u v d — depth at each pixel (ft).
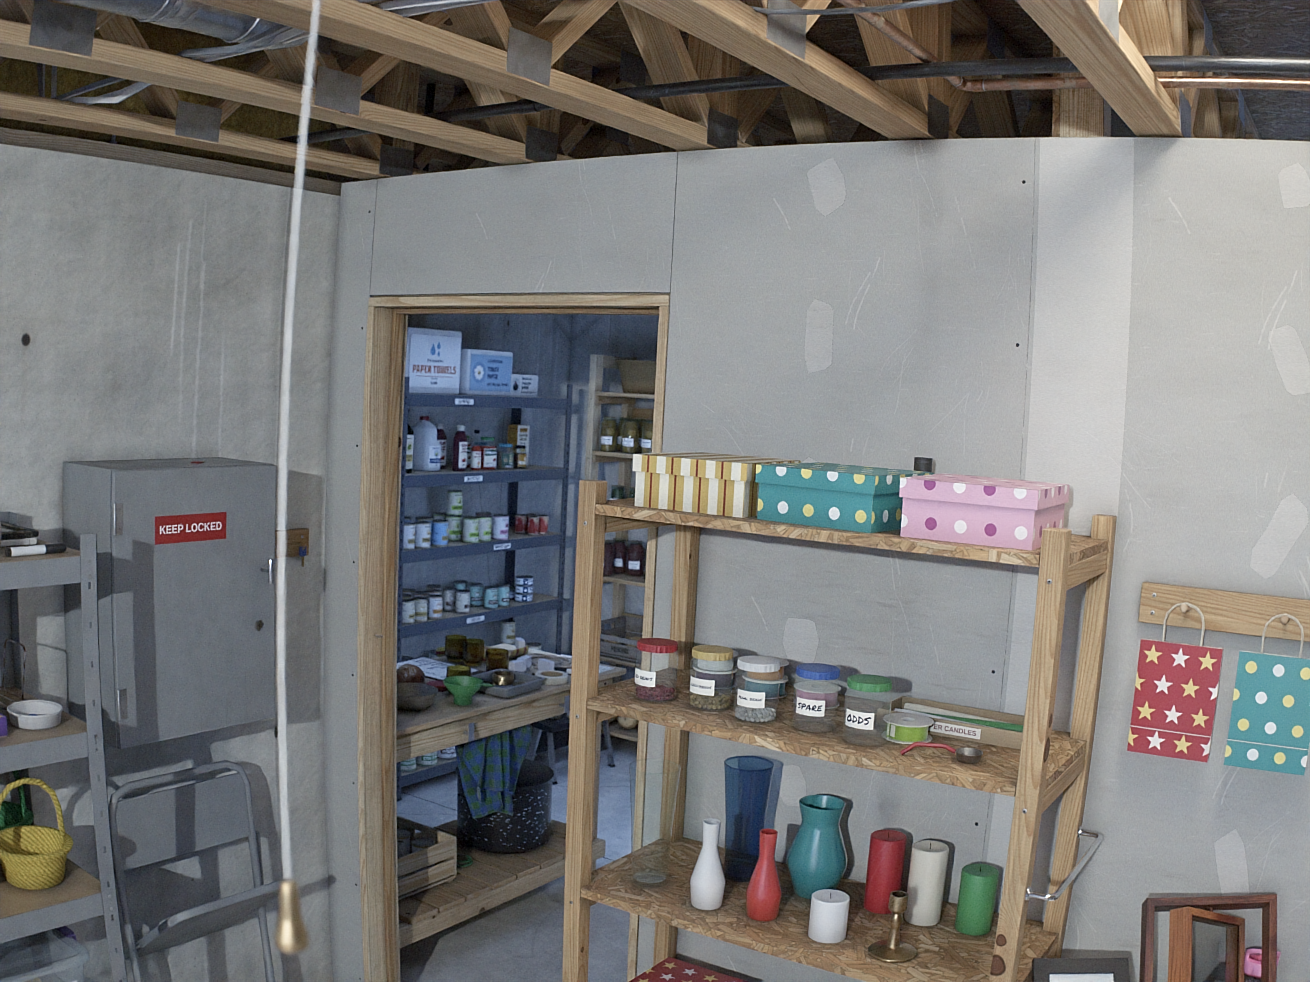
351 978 10.650
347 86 7.456
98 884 7.200
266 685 9.064
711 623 8.404
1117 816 6.927
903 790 7.681
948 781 6.205
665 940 8.542
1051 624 5.890
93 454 8.375
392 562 10.430
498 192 9.283
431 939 12.656
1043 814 7.178
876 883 7.307
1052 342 7.071
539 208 9.073
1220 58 5.544
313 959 10.581
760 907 7.127
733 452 8.264
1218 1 7.235
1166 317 6.695
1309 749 6.293
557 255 8.995
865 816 7.829
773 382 8.084
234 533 8.707
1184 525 6.687
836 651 7.908
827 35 9.206
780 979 8.204
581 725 7.457
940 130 7.541
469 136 8.497
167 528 8.173
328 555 10.455
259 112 9.504
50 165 7.758
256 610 8.938
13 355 7.695
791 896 7.561
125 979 7.223
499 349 20.000
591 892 7.480
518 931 13.080
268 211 9.589
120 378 8.527
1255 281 6.398
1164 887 6.763
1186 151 6.567
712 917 7.184
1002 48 8.557
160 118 7.957
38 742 6.677
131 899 8.799
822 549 7.938
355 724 10.371
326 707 10.570
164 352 8.857
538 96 6.935
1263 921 6.275
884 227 7.618
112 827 8.303
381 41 5.750
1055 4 4.603
